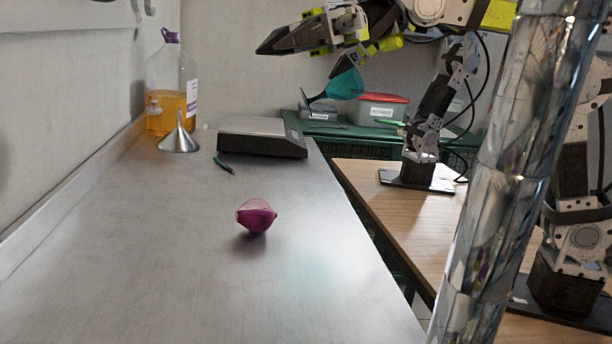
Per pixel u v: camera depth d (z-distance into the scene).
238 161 1.184
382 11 0.586
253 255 0.711
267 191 0.994
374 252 0.770
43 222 0.675
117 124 1.115
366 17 0.570
